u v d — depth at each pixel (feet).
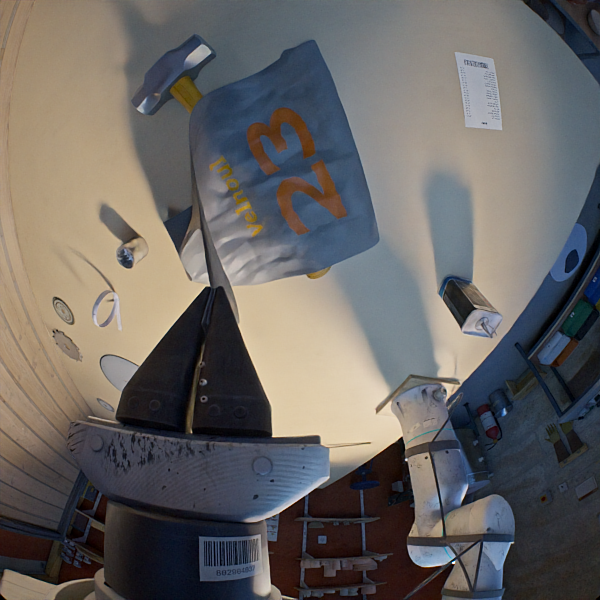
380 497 6.773
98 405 2.705
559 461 3.504
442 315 1.463
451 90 0.772
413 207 1.116
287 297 1.448
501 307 1.402
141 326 1.670
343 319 1.515
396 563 4.622
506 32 0.494
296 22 0.664
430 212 1.120
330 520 5.463
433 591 3.502
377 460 8.061
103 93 0.788
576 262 2.287
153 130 0.944
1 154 0.779
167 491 0.170
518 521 3.700
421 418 1.622
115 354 1.915
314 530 5.515
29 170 0.963
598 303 3.781
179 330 0.348
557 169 0.848
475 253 1.214
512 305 1.387
